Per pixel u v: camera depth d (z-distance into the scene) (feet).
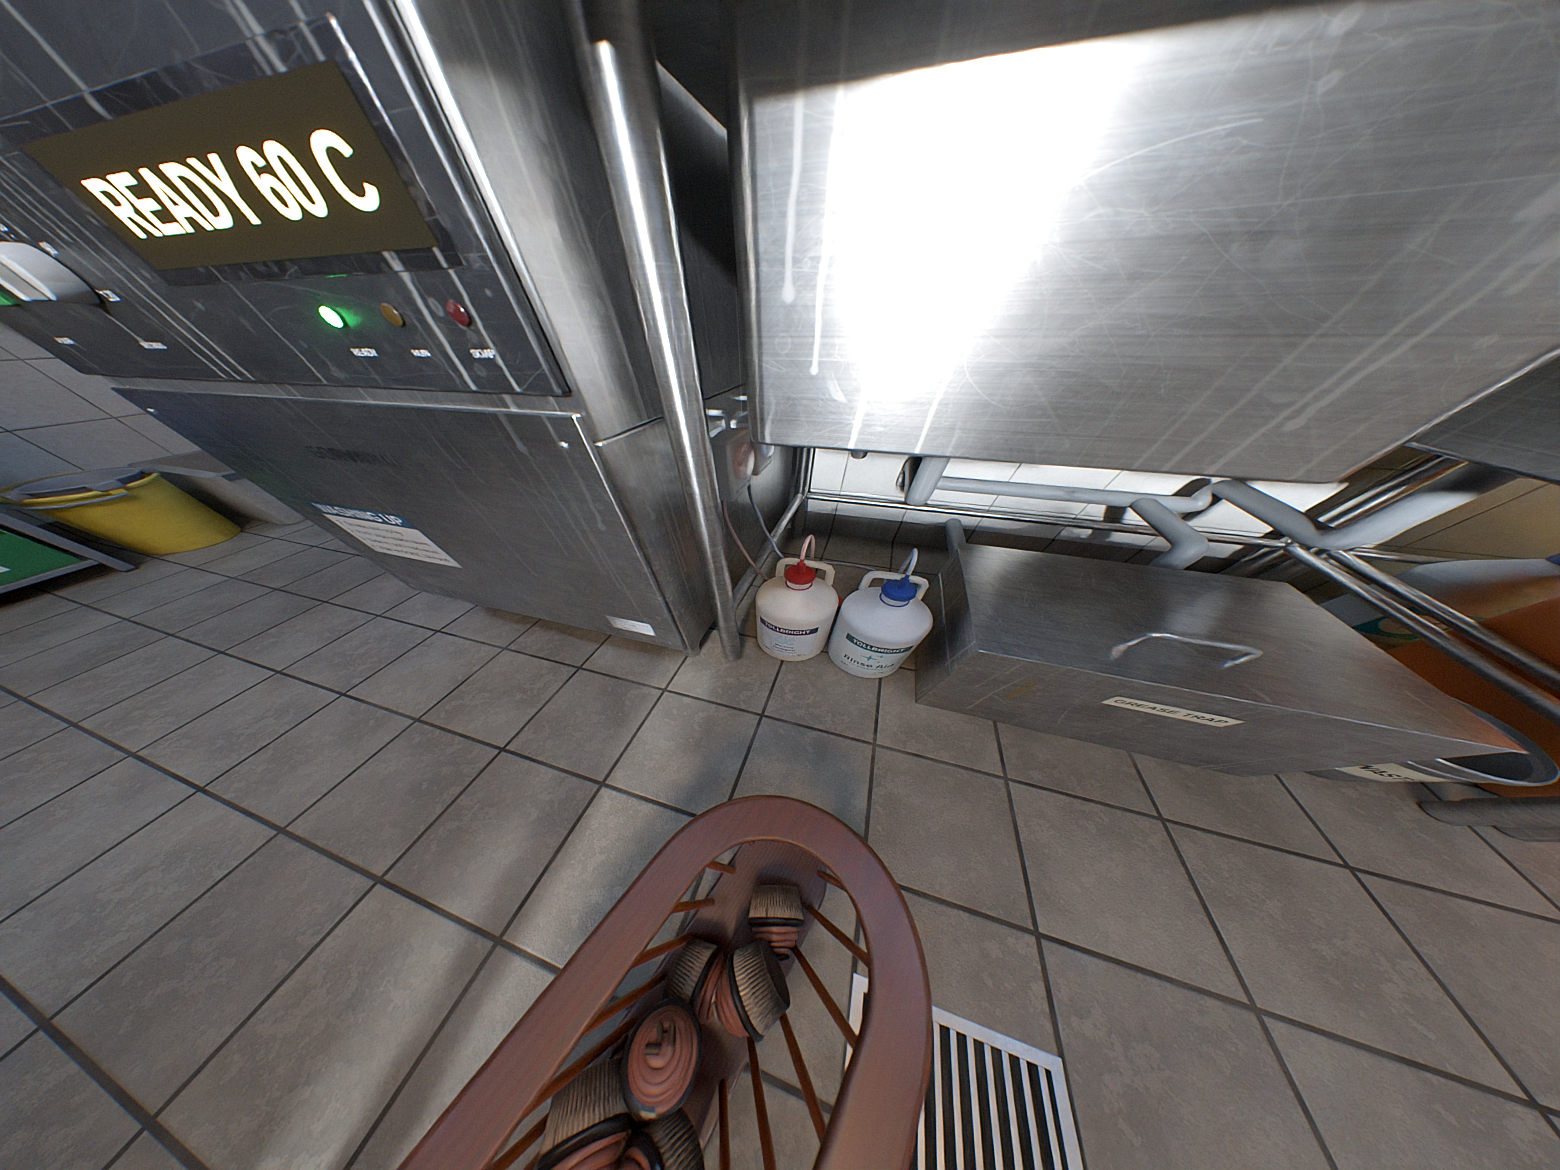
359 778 1.775
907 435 0.927
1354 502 2.103
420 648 2.479
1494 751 1.117
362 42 0.414
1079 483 2.619
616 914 0.831
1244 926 1.308
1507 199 0.459
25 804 1.698
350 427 1.060
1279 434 0.719
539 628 2.626
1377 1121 0.991
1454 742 1.132
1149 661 1.377
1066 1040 1.108
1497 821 1.438
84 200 0.672
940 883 1.419
